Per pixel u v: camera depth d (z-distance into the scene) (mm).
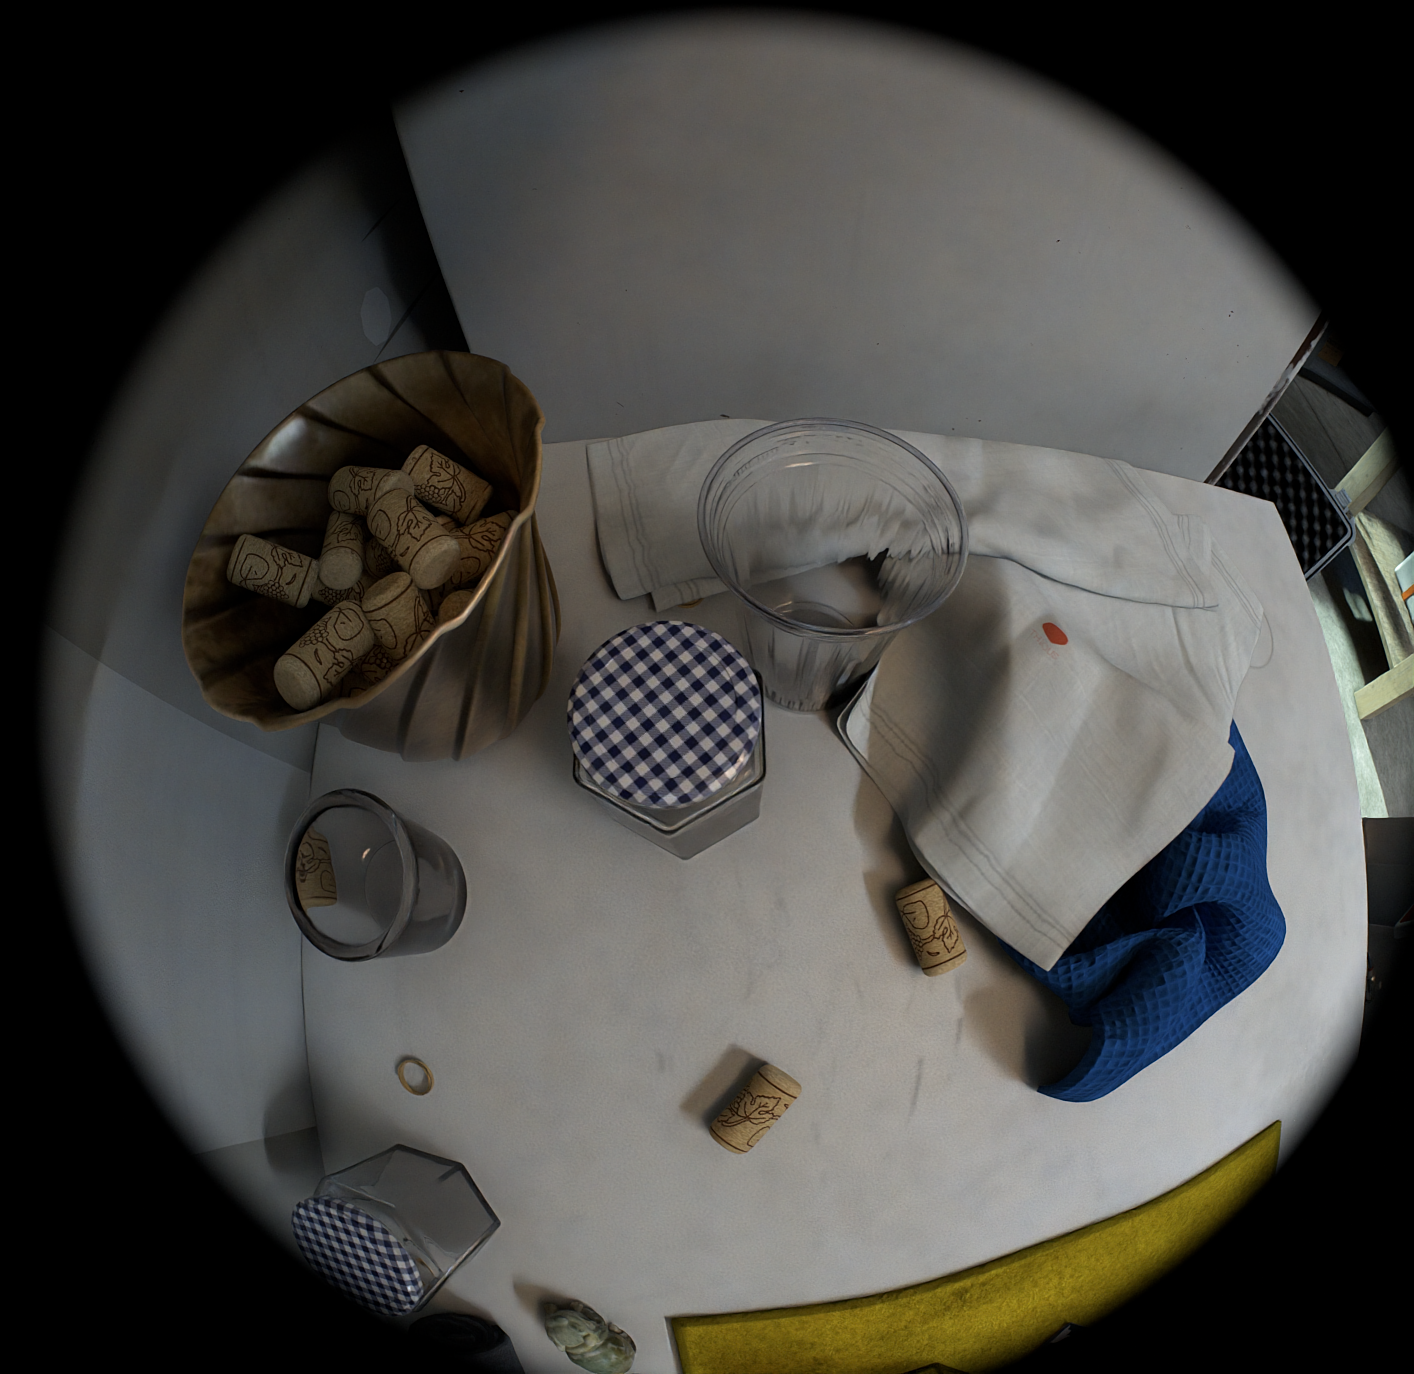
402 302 363
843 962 285
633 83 196
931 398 442
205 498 207
